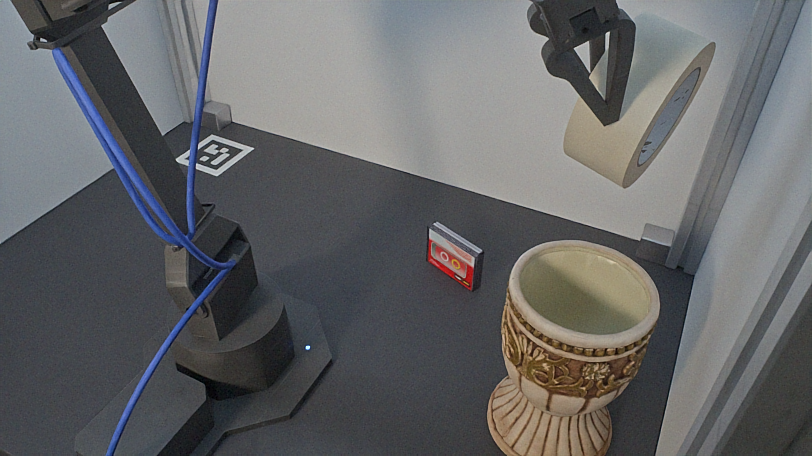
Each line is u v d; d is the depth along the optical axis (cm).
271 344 66.6
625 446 64.7
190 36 104.5
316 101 102.2
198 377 66.3
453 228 91.5
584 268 60.1
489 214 94.0
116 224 91.5
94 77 51.1
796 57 54.9
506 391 66.8
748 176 62.2
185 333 65.1
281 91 104.4
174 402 61.9
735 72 67.2
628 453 64.1
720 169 75.1
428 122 94.5
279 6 94.6
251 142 108.8
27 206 90.2
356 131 102.0
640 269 55.8
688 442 22.4
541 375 53.9
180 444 60.5
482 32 82.3
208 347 63.7
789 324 14.4
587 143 44.3
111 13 50.0
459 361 73.0
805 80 46.9
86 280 82.6
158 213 46.5
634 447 64.6
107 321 77.2
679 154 79.6
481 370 72.0
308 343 73.7
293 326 75.6
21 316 77.6
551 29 33.2
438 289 81.9
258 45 100.9
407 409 68.0
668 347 74.8
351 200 96.4
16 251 86.8
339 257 86.5
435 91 90.8
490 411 66.7
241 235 67.1
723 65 71.1
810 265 14.1
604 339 49.5
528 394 57.2
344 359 73.1
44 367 71.7
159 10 100.8
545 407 57.4
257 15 97.5
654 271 84.8
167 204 57.9
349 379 70.9
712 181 76.4
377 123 99.1
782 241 37.6
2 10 78.5
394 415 67.4
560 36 33.1
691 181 81.0
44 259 85.6
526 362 54.5
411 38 87.6
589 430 62.5
